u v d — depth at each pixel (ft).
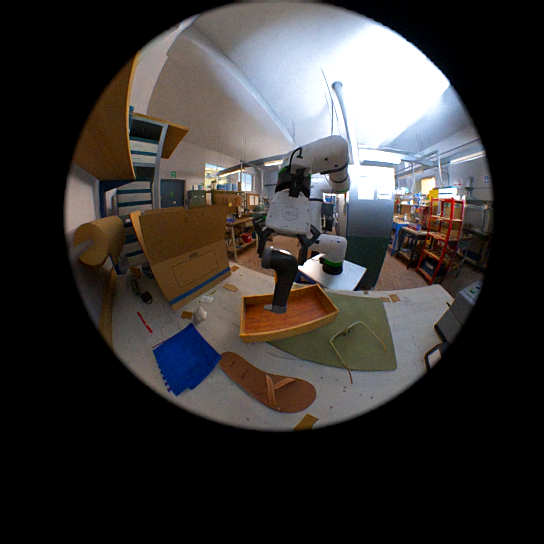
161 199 8.067
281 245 10.028
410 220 4.842
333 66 2.255
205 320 0.714
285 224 0.724
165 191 8.455
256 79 3.640
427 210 3.316
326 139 0.799
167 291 0.663
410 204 5.019
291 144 11.588
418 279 2.541
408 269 3.647
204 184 12.877
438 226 2.375
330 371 0.263
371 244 3.430
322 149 0.824
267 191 29.877
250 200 10.971
